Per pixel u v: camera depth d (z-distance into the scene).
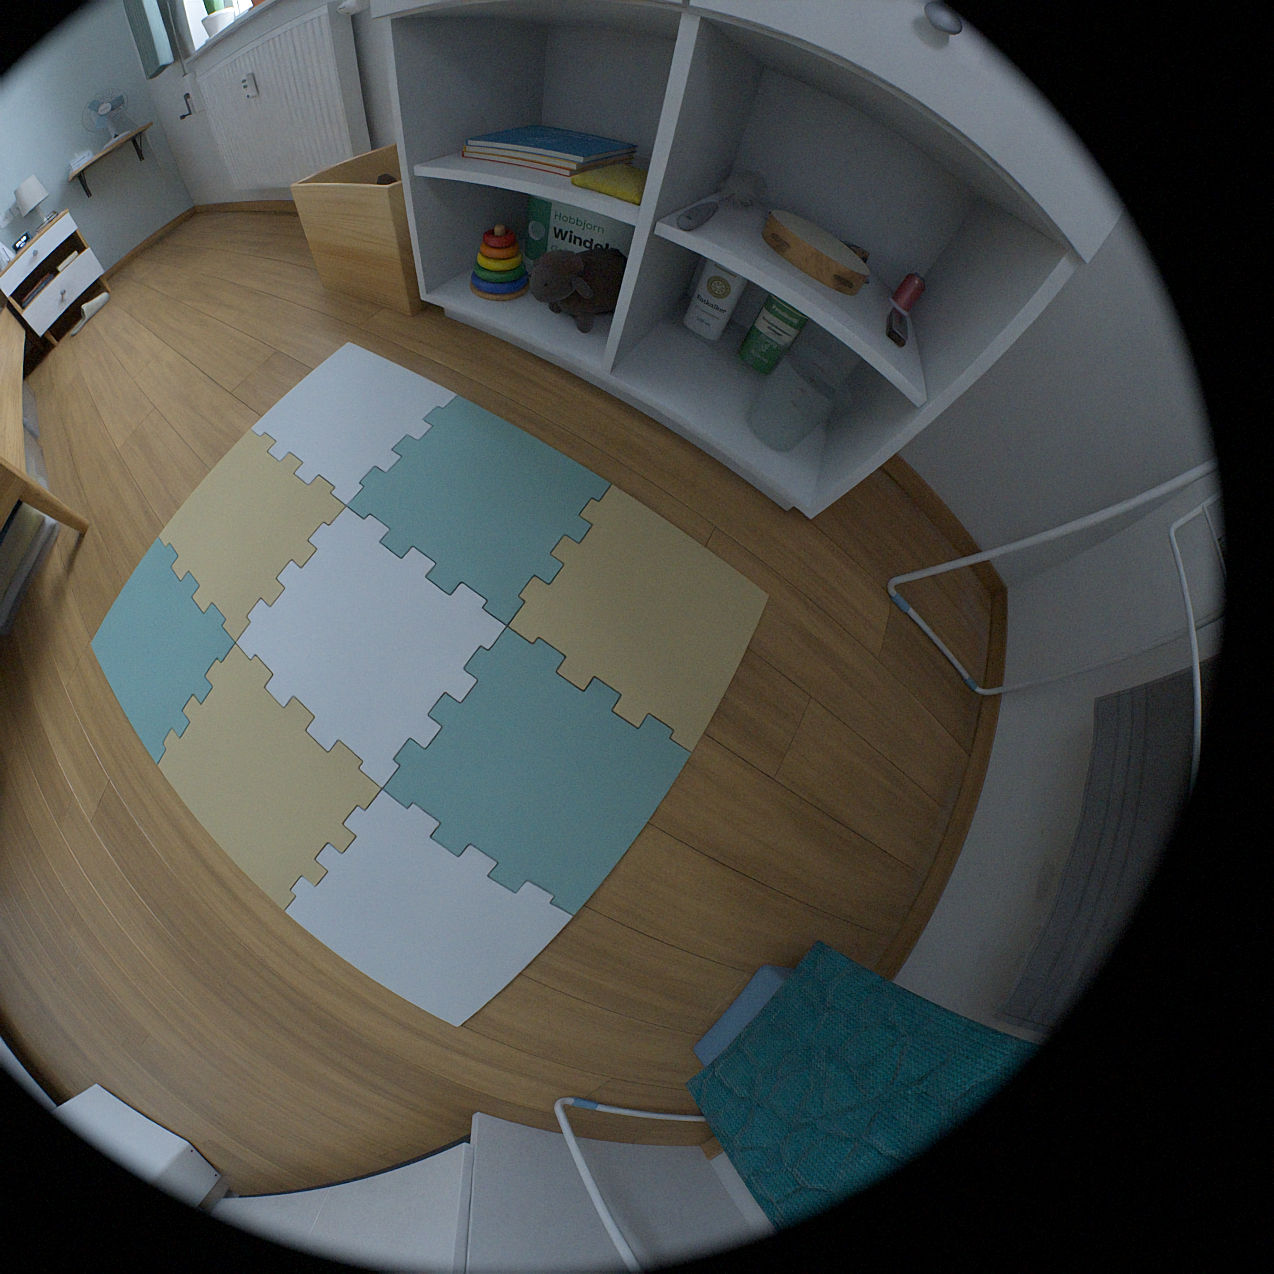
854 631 0.524
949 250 0.220
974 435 0.412
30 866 0.276
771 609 0.534
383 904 0.384
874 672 0.500
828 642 0.518
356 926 0.369
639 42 0.233
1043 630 0.345
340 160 0.660
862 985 0.160
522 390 0.653
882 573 0.560
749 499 0.596
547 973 0.361
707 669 0.495
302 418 0.619
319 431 0.609
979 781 0.367
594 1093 0.258
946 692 0.480
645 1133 0.191
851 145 0.214
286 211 1.019
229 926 0.349
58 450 0.638
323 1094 0.223
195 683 0.466
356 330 0.712
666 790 0.443
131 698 0.448
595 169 0.363
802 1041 0.151
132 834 0.377
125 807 0.391
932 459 0.531
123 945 0.280
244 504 0.562
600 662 0.498
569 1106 0.245
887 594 0.547
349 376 0.652
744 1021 0.269
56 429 0.669
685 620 0.517
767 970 0.324
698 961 0.358
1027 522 0.382
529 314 0.619
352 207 0.507
